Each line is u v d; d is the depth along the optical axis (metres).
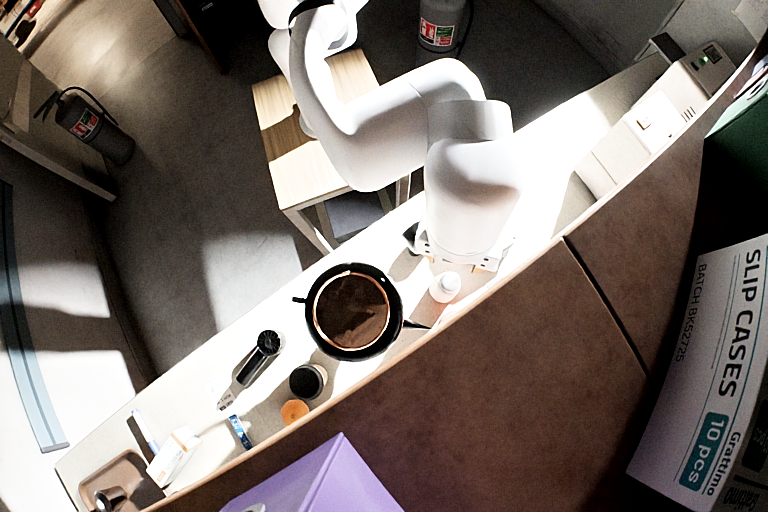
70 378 0.980
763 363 0.082
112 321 1.446
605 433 0.146
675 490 0.100
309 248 1.655
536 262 0.160
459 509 0.142
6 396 0.590
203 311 1.614
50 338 0.967
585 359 0.152
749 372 0.089
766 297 0.092
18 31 1.780
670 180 0.167
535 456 0.145
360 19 1.899
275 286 1.628
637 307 0.156
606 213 0.164
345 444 0.141
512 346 0.154
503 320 0.156
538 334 0.155
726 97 0.181
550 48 1.849
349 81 0.848
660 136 0.507
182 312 1.614
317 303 0.432
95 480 0.633
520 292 0.158
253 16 1.939
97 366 1.178
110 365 1.267
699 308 0.141
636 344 0.152
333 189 0.798
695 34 0.728
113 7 2.125
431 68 0.241
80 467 0.641
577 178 0.747
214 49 1.897
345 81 0.849
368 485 0.129
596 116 0.776
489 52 1.839
